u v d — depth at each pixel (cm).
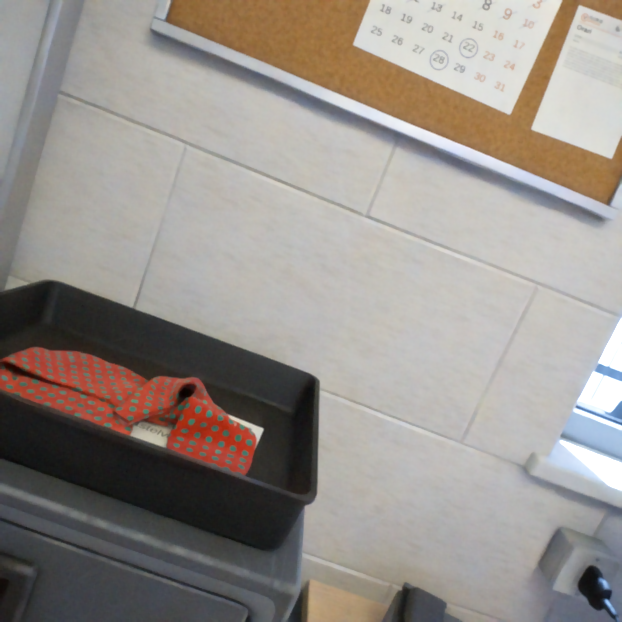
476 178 63.4
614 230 64.5
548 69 59.6
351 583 75.4
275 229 65.0
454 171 63.2
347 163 63.2
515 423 70.0
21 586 33.4
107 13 60.0
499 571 74.7
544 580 75.0
